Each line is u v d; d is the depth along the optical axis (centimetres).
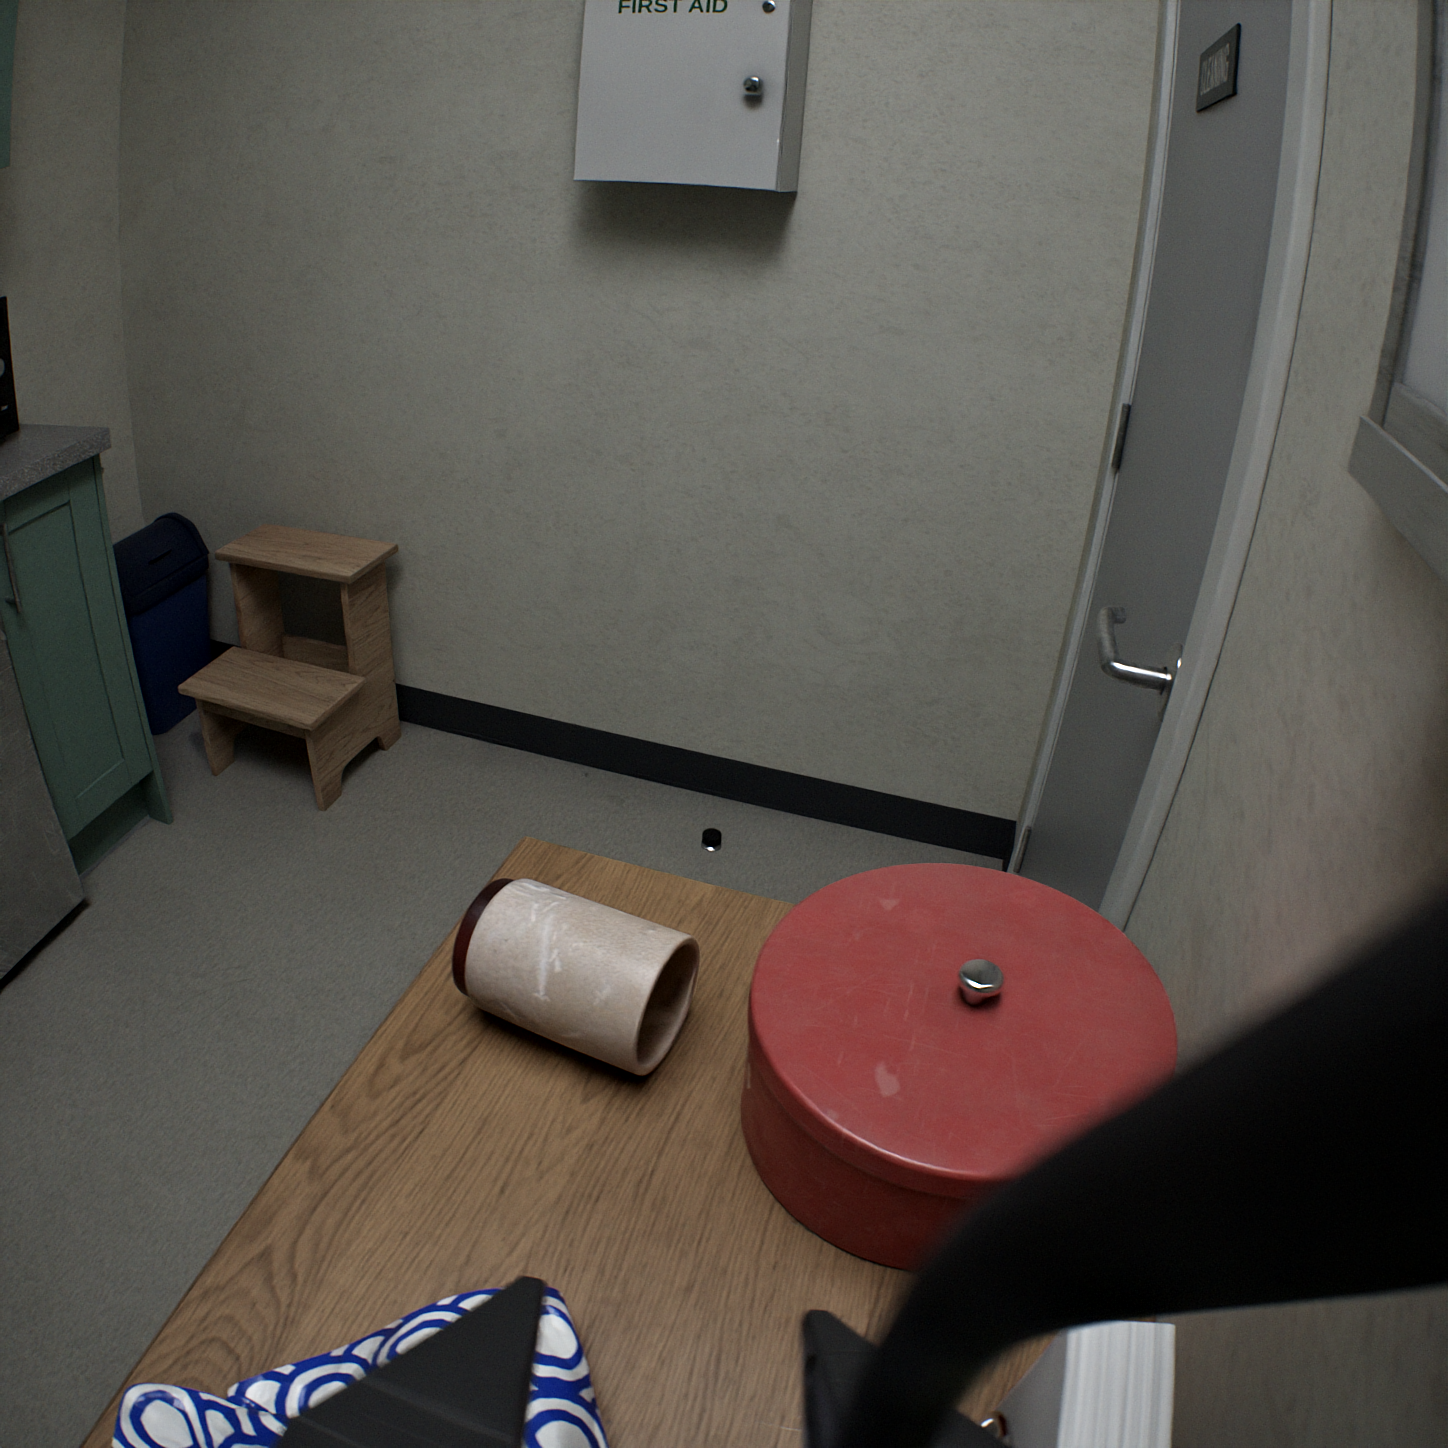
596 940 48.4
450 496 215.8
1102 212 151.3
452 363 200.2
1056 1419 23.9
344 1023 165.8
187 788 218.4
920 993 44.6
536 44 161.8
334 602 239.6
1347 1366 20.7
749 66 142.4
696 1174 45.3
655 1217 43.0
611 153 155.9
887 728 212.4
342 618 241.2
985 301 165.6
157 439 232.4
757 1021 43.0
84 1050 149.4
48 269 187.2
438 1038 51.2
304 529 225.1
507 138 173.1
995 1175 36.2
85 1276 111.9
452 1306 34.6
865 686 209.3
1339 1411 19.7
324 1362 32.8
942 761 212.4
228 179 191.3
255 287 203.4
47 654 162.5
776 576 203.3
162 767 224.3
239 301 206.2
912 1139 37.7
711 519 201.4
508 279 187.9
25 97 157.6
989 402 174.3
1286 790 44.1
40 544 155.1
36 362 193.7
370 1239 40.1
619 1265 40.6
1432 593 30.3
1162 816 69.8
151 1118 140.6
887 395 179.3
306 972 175.0
